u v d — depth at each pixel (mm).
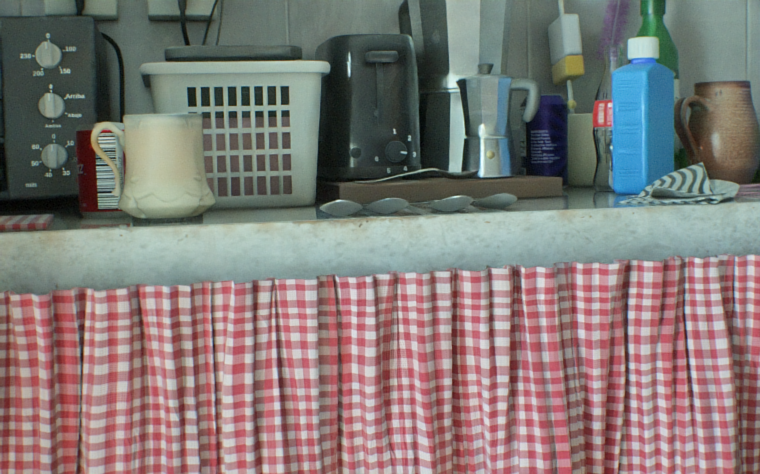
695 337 934
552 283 902
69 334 827
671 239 969
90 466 832
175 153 915
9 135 1048
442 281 885
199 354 853
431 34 1249
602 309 917
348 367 885
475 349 902
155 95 1058
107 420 834
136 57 1330
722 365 932
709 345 937
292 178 1094
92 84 1061
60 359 832
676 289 932
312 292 853
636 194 1173
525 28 1436
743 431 966
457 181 1135
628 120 1160
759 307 949
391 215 935
